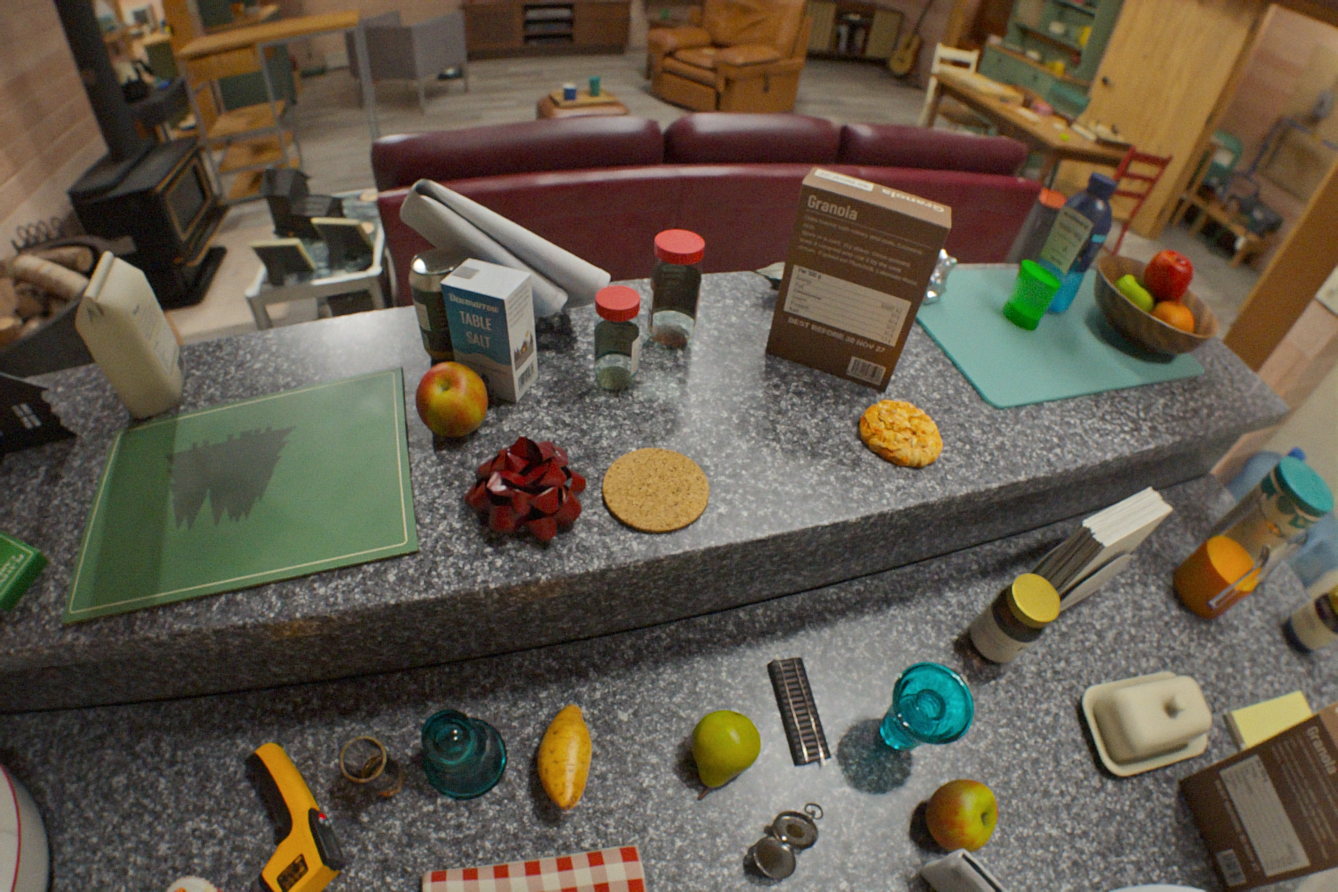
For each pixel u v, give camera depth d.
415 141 1.591
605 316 0.605
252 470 0.562
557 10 5.394
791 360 0.738
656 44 4.442
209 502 0.531
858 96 5.588
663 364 0.718
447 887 0.485
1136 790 0.585
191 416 0.604
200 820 0.501
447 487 0.576
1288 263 1.722
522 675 0.658
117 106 1.984
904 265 0.599
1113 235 3.991
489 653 0.669
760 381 0.711
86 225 2.086
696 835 0.557
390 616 0.502
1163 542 0.845
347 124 4.244
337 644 0.578
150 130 2.851
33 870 0.374
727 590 0.700
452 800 0.559
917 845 0.554
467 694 0.637
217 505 0.530
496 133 1.651
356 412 0.626
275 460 0.573
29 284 1.483
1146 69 3.518
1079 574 0.672
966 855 0.478
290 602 0.479
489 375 0.640
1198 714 0.588
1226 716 0.637
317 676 0.618
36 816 0.416
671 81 4.556
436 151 1.615
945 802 0.536
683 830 0.560
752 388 0.701
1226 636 0.729
